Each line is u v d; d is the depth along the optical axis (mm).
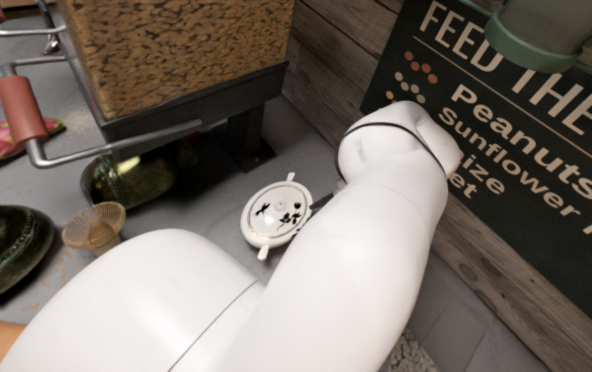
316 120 721
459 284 558
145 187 483
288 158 669
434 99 460
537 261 424
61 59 402
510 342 508
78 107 637
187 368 144
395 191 211
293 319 139
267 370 132
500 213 442
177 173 527
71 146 573
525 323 485
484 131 419
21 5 853
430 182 255
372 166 260
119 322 151
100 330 149
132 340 148
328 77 637
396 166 253
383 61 506
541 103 358
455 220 518
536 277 445
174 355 147
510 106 384
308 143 713
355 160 271
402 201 202
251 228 485
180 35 323
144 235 192
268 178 622
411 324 493
